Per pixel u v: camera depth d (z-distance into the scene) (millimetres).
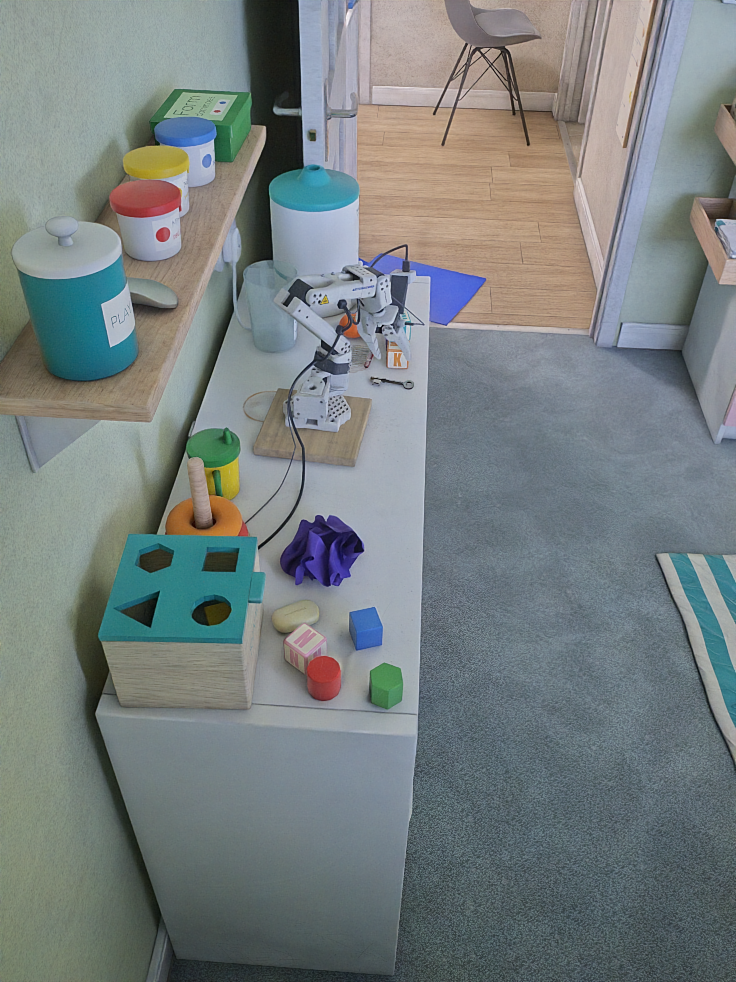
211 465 1252
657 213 2703
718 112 2409
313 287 1329
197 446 1263
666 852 1699
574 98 4530
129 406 751
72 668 1022
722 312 2625
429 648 2053
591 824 1739
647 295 2890
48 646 947
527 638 2079
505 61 4278
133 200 902
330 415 1422
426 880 1651
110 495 1121
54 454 871
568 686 1980
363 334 1459
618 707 1941
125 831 1271
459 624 2107
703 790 1797
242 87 1791
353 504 1315
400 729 1031
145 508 1278
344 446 1387
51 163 884
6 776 861
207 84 1501
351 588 1192
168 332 835
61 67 895
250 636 1028
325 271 1639
